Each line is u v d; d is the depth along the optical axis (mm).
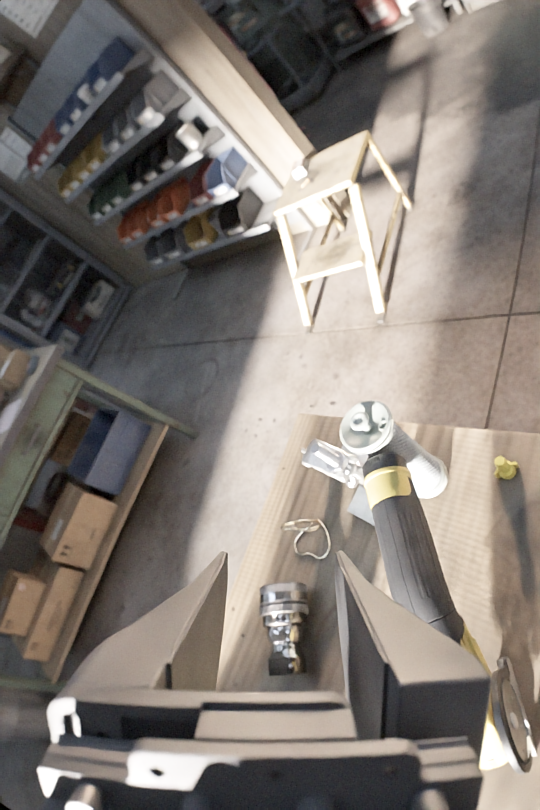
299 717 75
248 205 2401
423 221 1984
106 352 3923
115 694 78
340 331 1987
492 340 1463
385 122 2685
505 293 1516
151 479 2410
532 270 1486
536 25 2180
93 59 1876
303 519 535
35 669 2280
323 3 3681
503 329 1455
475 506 411
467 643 291
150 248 3192
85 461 2302
